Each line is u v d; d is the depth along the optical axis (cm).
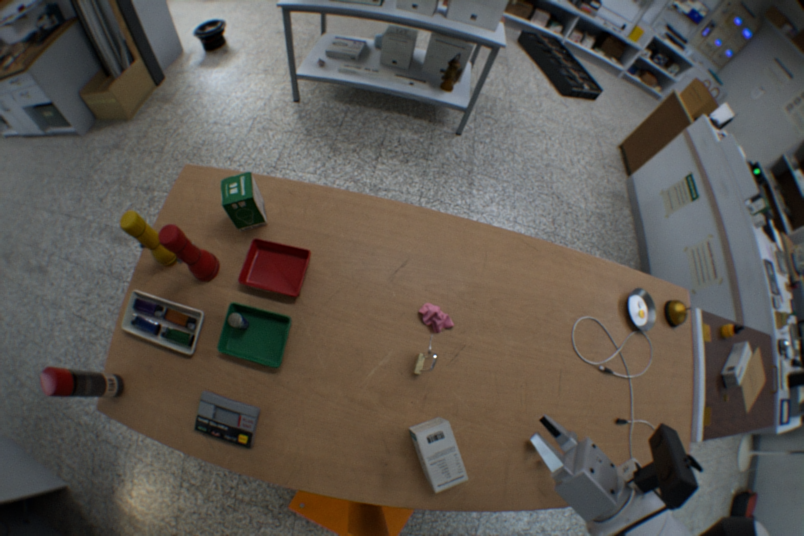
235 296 57.8
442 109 203.9
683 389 65.3
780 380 69.6
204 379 51.7
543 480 53.8
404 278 64.2
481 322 63.4
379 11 120.9
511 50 254.5
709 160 127.7
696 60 231.7
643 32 220.1
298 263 61.7
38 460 86.5
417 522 119.5
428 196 176.4
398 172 179.1
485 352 61.5
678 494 16.2
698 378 65.7
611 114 247.8
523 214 182.9
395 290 63.1
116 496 96.0
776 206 172.2
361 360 57.6
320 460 50.4
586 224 189.7
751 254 97.6
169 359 51.5
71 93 129.8
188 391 50.3
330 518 114.1
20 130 135.4
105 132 162.5
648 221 184.2
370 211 68.1
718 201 121.9
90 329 121.7
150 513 98.0
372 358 58.1
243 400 51.8
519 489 52.7
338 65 174.3
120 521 91.2
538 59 248.2
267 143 174.3
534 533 121.9
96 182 149.0
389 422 54.5
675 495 16.4
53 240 131.1
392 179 176.8
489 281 66.7
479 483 52.5
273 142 175.0
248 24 220.3
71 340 116.9
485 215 178.0
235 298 57.7
